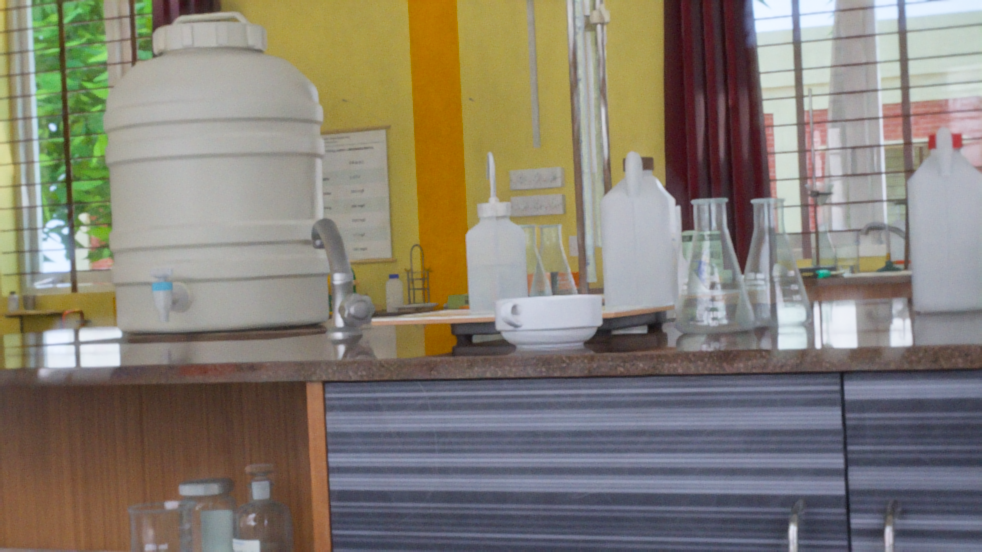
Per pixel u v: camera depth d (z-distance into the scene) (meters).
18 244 9.681
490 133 8.323
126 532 2.415
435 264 8.457
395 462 1.773
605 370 1.664
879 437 1.571
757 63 7.688
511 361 1.704
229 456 2.343
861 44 7.739
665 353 1.640
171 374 1.868
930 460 1.553
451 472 1.748
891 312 2.319
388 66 8.538
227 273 2.855
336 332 2.447
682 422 1.647
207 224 2.855
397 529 1.774
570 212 8.165
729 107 7.796
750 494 1.621
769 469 1.613
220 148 2.854
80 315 9.272
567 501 1.697
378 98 8.565
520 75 8.251
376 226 8.564
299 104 2.934
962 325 1.865
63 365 1.952
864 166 7.746
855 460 1.580
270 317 2.887
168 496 2.385
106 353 2.227
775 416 1.610
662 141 7.971
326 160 8.671
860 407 1.577
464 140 8.380
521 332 1.817
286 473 2.307
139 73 2.919
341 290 2.455
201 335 2.831
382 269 8.579
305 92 2.962
